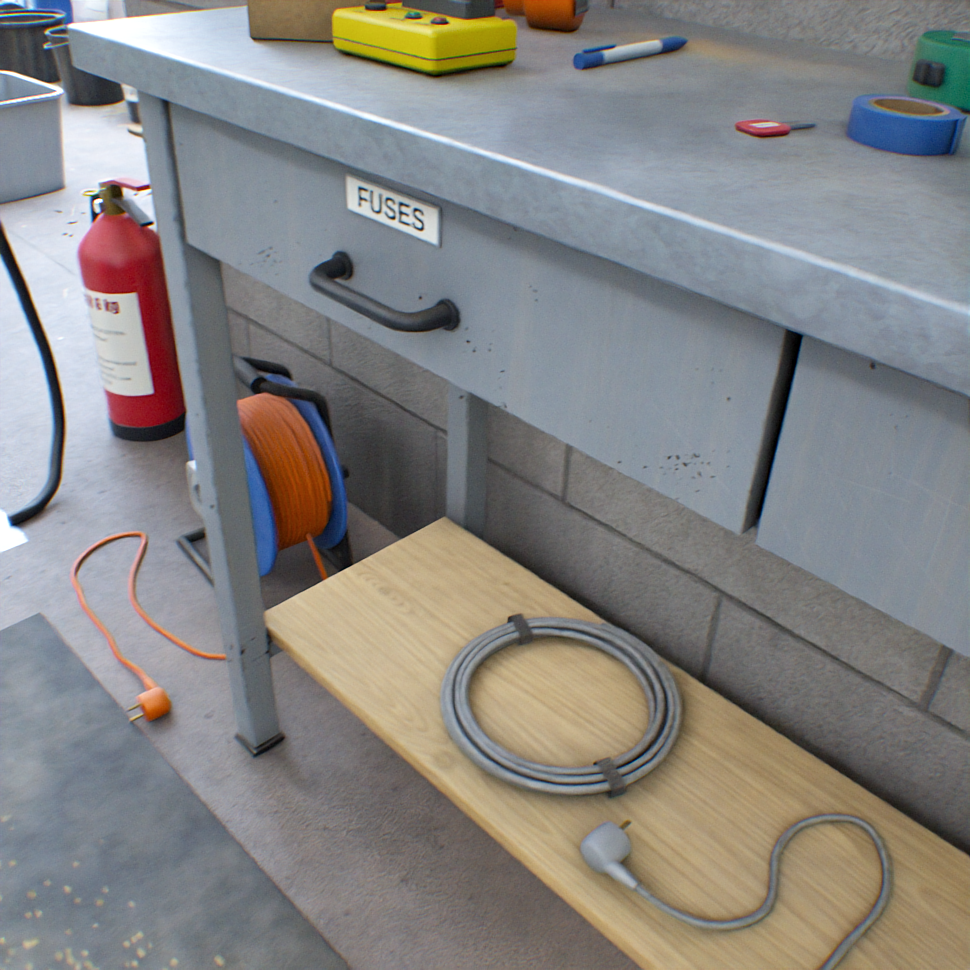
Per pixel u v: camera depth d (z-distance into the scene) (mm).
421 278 631
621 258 449
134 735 1240
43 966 980
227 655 1160
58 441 1658
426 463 1475
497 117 546
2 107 2782
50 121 2920
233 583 1071
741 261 404
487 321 601
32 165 2945
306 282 732
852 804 967
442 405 1391
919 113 545
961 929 854
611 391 547
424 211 601
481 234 575
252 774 1203
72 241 2687
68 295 2381
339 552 1577
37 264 2542
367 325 695
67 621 1418
